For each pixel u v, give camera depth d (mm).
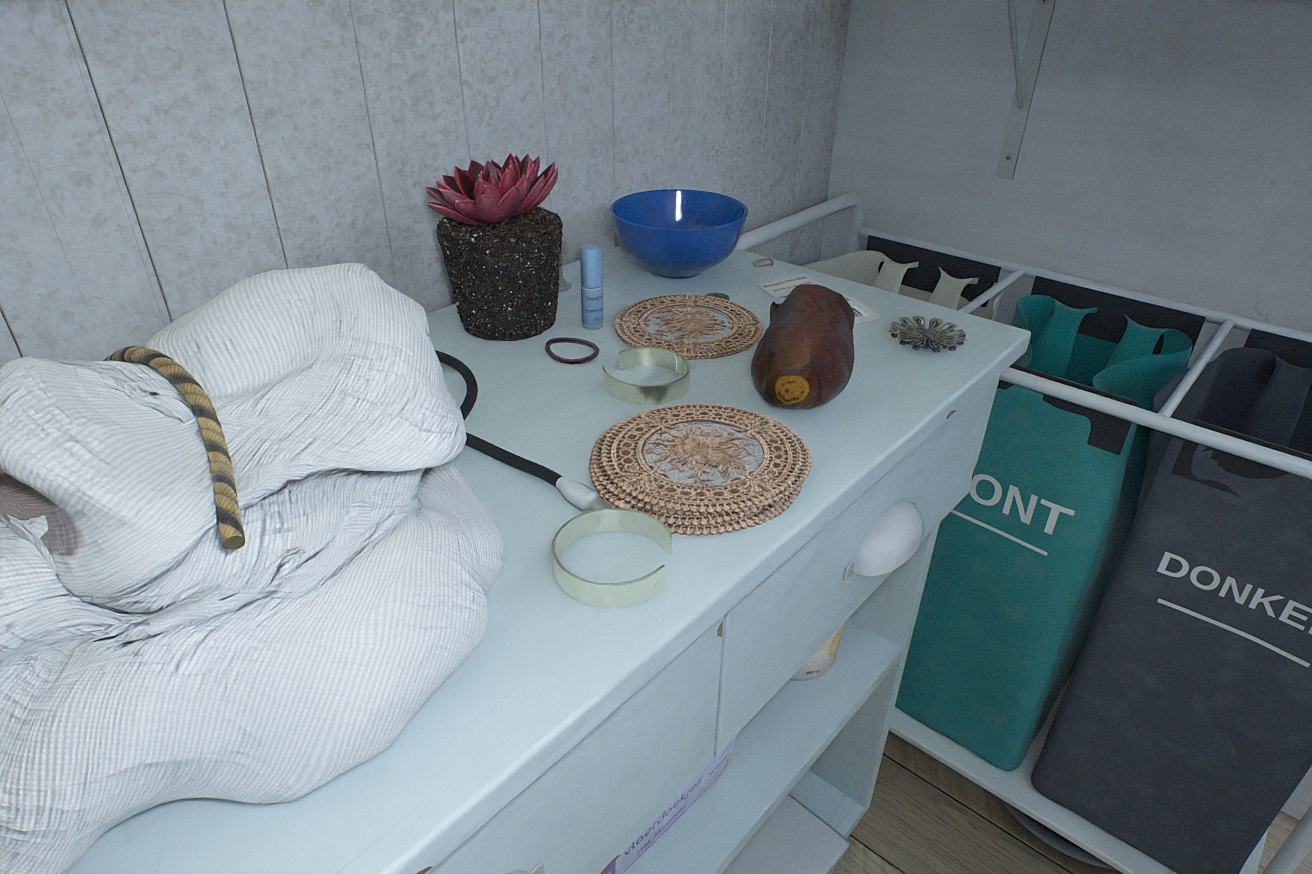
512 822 360
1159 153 924
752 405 569
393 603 307
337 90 617
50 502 292
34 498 298
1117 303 975
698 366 619
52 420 279
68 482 265
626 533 448
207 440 308
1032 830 1038
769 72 1007
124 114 521
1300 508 698
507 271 613
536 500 473
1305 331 900
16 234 501
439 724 341
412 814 306
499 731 338
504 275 614
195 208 572
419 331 368
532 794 365
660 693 425
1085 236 1009
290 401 340
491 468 501
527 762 329
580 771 390
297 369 349
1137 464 980
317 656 293
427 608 316
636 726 418
